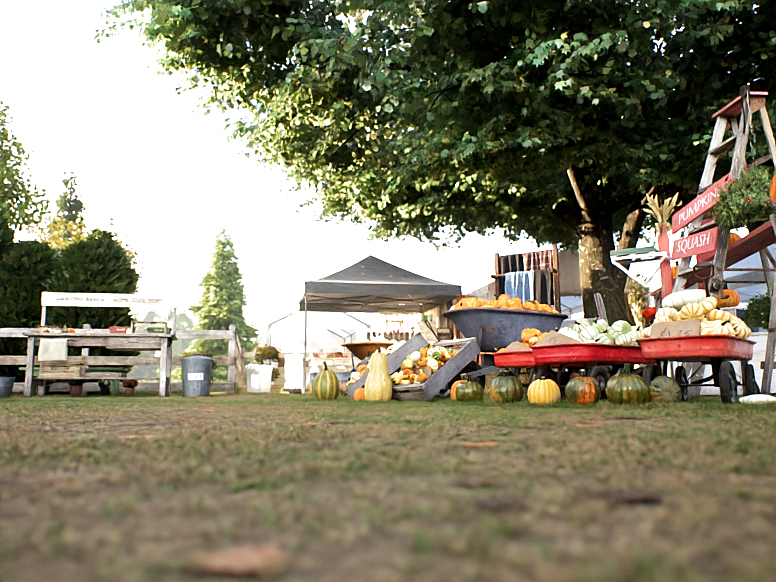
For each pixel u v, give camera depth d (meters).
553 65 6.052
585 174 9.823
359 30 6.292
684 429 1.569
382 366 4.436
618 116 7.645
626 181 9.989
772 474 0.812
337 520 0.553
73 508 0.618
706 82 7.011
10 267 11.297
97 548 0.465
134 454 1.080
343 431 1.579
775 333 3.376
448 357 4.598
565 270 13.442
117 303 8.841
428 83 7.127
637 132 8.055
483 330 4.904
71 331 8.265
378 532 0.523
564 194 9.792
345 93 9.293
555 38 6.347
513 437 1.437
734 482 0.751
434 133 8.238
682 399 3.619
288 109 9.161
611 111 7.516
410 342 4.870
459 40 6.715
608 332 3.827
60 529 0.530
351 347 7.635
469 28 6.737
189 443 1.290
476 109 7.354
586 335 3.703
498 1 6.022
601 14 6.373
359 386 4.837
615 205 9.661
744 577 0.362
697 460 0.958
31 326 11.126
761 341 5.475
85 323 10.986
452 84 7.543
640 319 10.878
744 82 7.061
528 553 0.423
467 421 2.030
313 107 9.826
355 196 11.523
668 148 7.649
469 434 1.553
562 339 3.769
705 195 4.898
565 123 6.904
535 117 7.237
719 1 5.377
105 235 12.070
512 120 7.032
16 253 11.433
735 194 4.179
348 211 12.780
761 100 4.826
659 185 8.809
